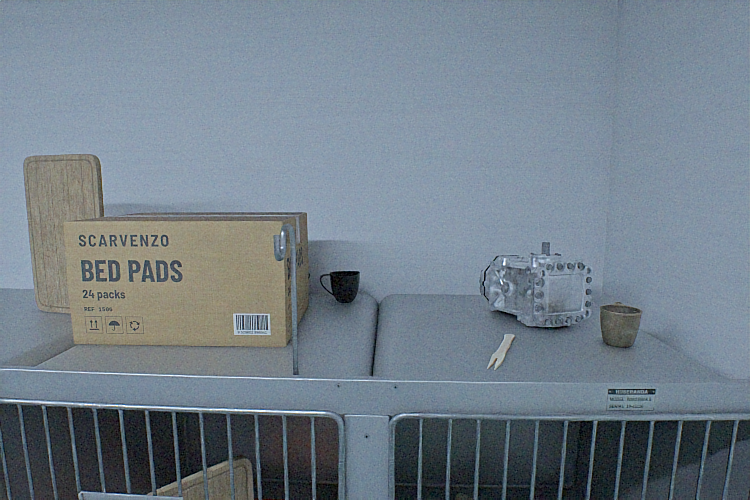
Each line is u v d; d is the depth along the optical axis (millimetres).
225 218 958
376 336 1105
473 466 1433
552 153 1318
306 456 1453
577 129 1306
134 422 1166
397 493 1411
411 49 1296
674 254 1007
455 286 1383
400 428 1426
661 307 1055
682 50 970
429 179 1343
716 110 867
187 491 843
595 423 654
